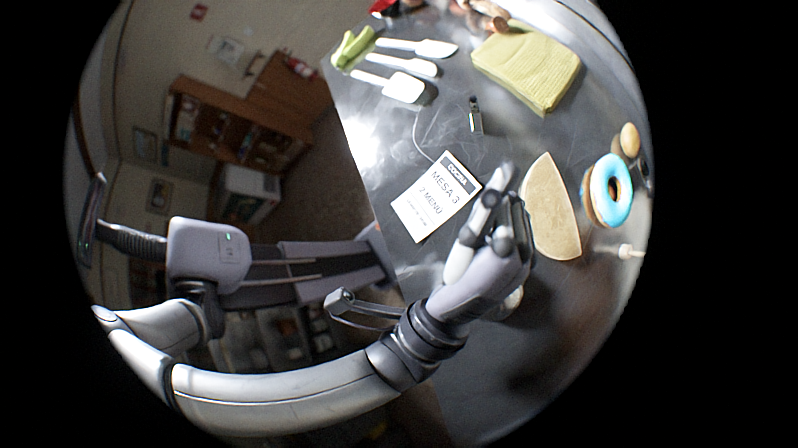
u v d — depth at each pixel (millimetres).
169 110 991
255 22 979
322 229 1736
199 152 1569
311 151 2171
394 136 332
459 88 261
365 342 1120
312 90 1791
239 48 1090
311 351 1108
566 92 126
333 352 1043
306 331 1251
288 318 1109
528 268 69
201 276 233
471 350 148
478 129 173
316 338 1103
